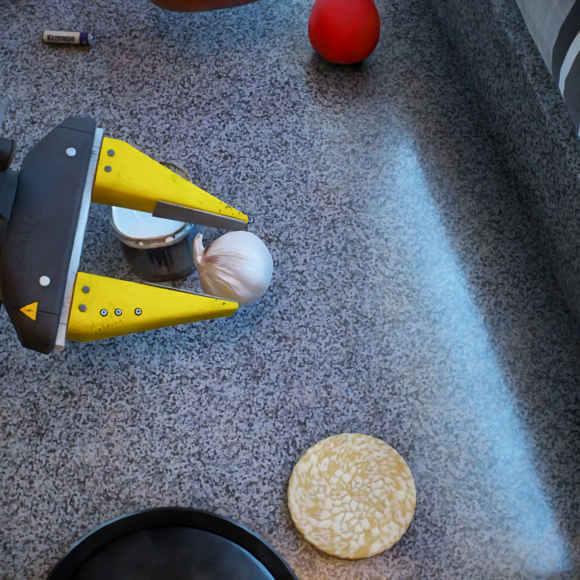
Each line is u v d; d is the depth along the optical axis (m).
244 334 0.628
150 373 0.616
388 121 0.698
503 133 0.672
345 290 0.642
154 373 0.616
